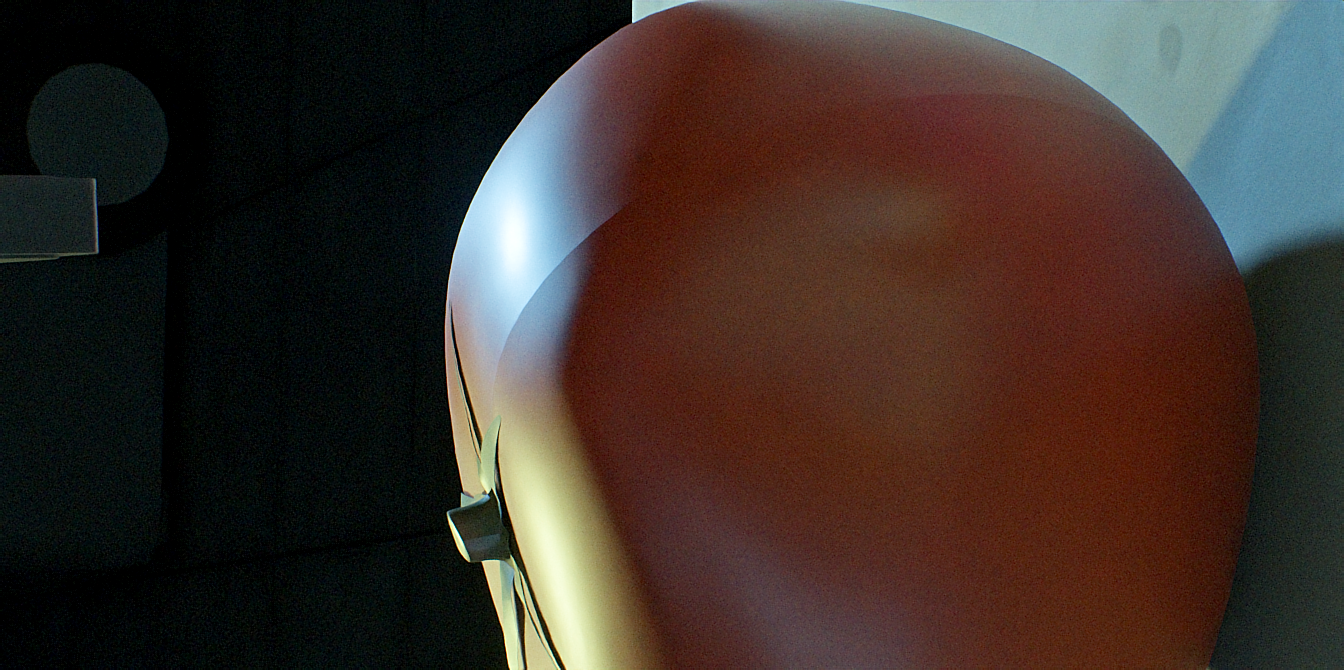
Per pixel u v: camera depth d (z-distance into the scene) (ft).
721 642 0.674
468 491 0.791
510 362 0.696
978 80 0.704
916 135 0.684
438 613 7.379
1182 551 0.705
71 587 10.307
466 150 7.427
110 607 9.837
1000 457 0.665
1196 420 0.696
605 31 6.785
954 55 0.712
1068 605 0.684
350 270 8.086
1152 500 0.690
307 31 8.524
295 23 8.620
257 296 8.750
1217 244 0.719
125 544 9.138
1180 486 0.697
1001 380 0.664
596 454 0.674
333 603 8.022
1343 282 0.749
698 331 0.663
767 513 0.661
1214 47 0.803
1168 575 0.704
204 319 9.173
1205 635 0.730
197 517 9.097
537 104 0.750
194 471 9.154
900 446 0.659
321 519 8.148
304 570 8.238
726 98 0.695
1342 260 0.750
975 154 0.684
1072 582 0.682
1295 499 0.760
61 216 0.568
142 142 9.144
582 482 0.679
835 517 0.660
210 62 9.300
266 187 8.749
